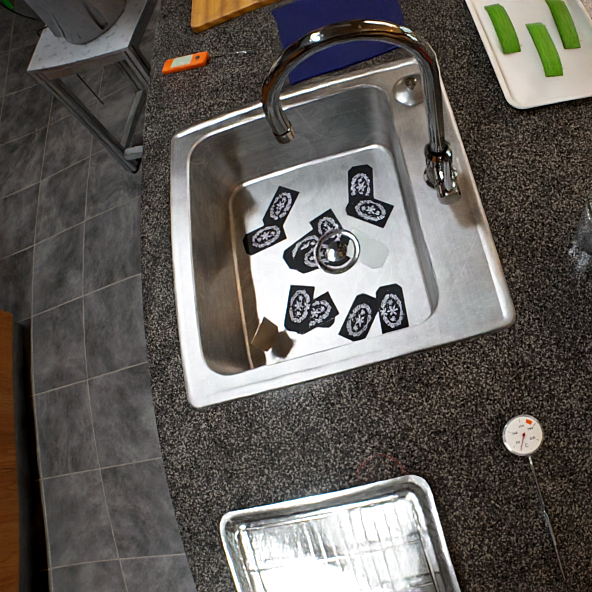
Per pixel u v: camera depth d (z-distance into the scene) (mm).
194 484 689
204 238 853
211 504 682
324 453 709
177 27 947
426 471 704
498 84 881
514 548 674
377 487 676
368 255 971
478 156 839
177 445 705
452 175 756
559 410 728
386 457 709
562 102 871
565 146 845
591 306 770
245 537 641
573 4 931
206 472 695
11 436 1405
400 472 703
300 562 662
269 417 721
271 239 981
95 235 1781
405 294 952
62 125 1954
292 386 735
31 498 1465
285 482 696
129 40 1191
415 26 922
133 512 1485
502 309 766
